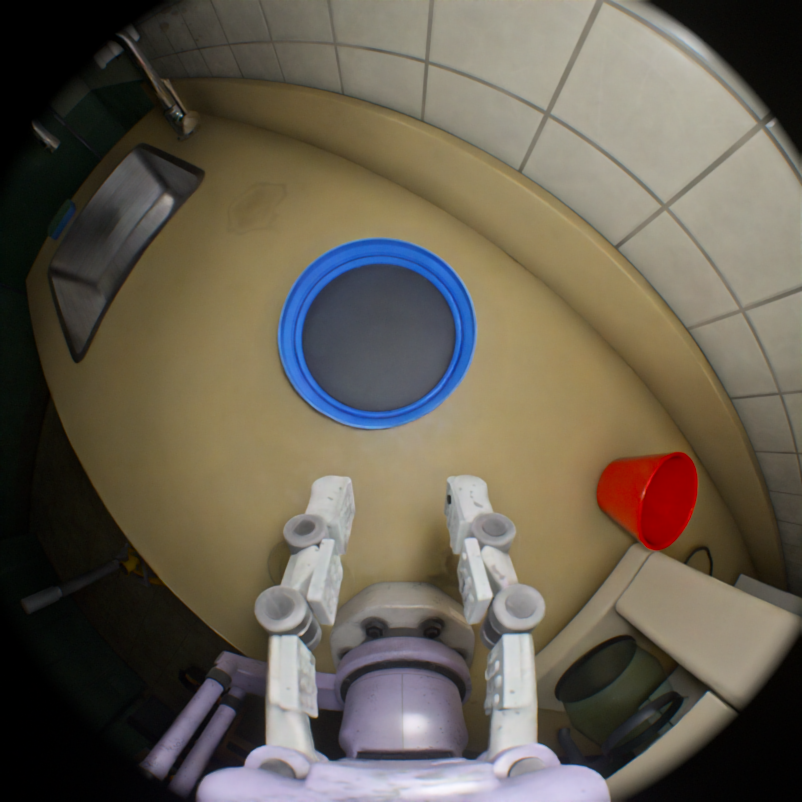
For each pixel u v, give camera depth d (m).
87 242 0.368
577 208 0.196
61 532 1.072
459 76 0.139
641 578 0.219
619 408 0.289
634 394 0.291
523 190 0.204
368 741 0.101
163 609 1.077
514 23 0.073
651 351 0.243
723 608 0.103
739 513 0.254
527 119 0.148
